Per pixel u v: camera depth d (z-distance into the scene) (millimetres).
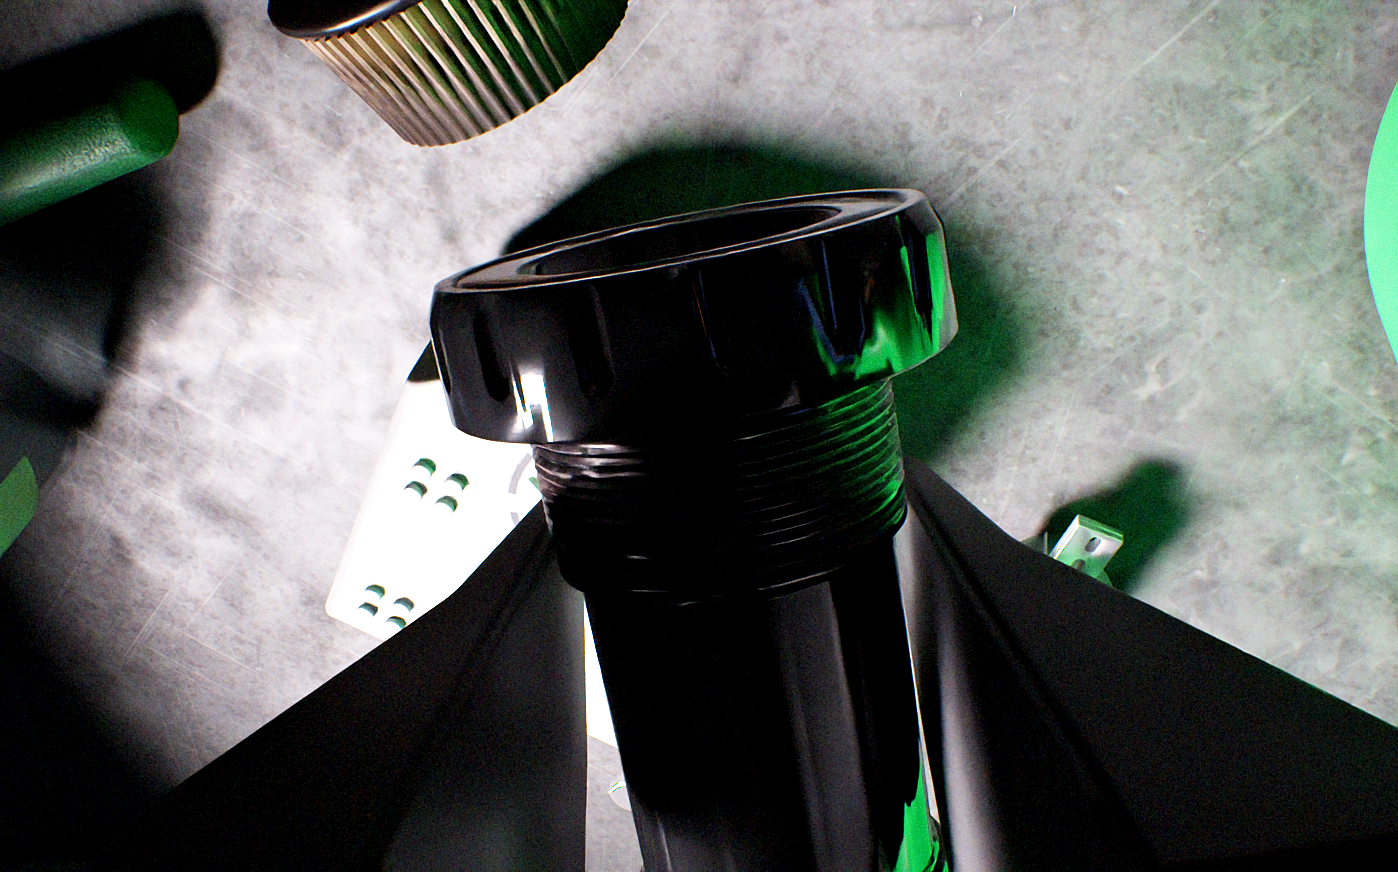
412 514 307
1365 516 306
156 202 328
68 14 296
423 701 94
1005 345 300
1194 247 273
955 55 258
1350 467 299
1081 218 275
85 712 501
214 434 380
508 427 106
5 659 491
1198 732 75
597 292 98
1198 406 298
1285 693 78
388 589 327
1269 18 237
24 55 307
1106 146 263
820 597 114
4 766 551
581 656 137
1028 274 287
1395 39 232
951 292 113
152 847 78
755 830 120
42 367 378
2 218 315
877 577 119
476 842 94
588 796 456
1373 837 62
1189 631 88
